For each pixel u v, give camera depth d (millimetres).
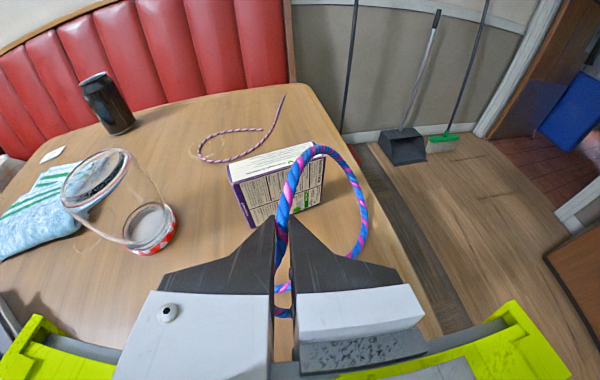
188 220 218
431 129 1536
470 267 862
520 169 1311
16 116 593
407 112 1274
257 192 172
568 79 1110
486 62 1123
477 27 928
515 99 1213
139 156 300
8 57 450
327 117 354
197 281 60
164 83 755
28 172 294
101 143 337
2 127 592
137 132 351
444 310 750
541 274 782
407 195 1172
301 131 325
